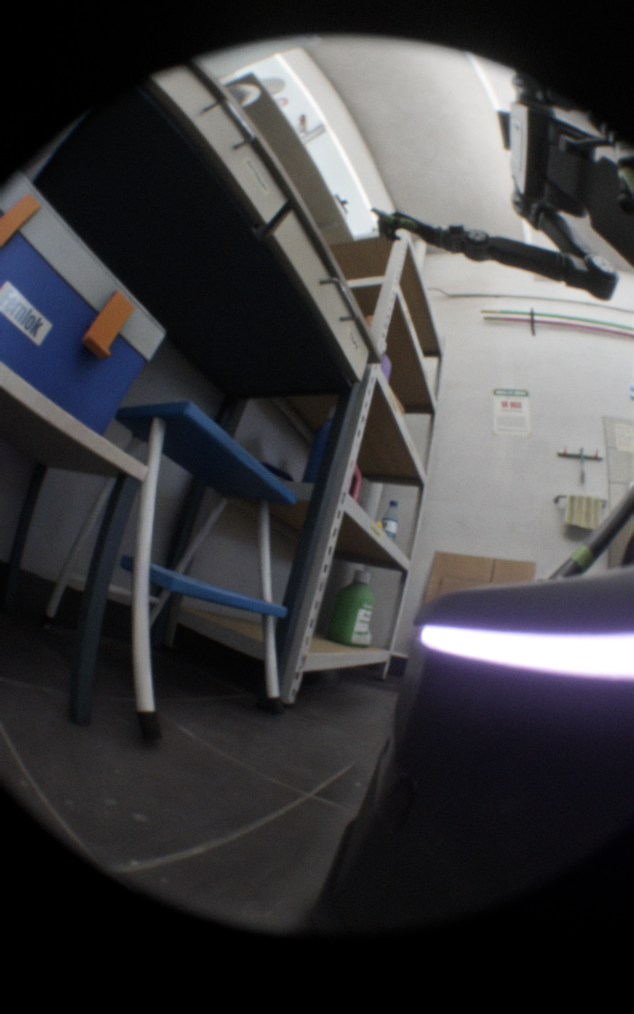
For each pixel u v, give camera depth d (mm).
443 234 601
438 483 1864
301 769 383
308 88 973
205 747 365
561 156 326
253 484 682
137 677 336
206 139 287
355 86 1141
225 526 1090
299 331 684
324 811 274
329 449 790
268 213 451
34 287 214
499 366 1983
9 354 214
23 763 116
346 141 1456
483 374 2004
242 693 694
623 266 1816
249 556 1206
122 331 344
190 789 244
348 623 1226
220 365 856
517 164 489
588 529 1463
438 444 1947
